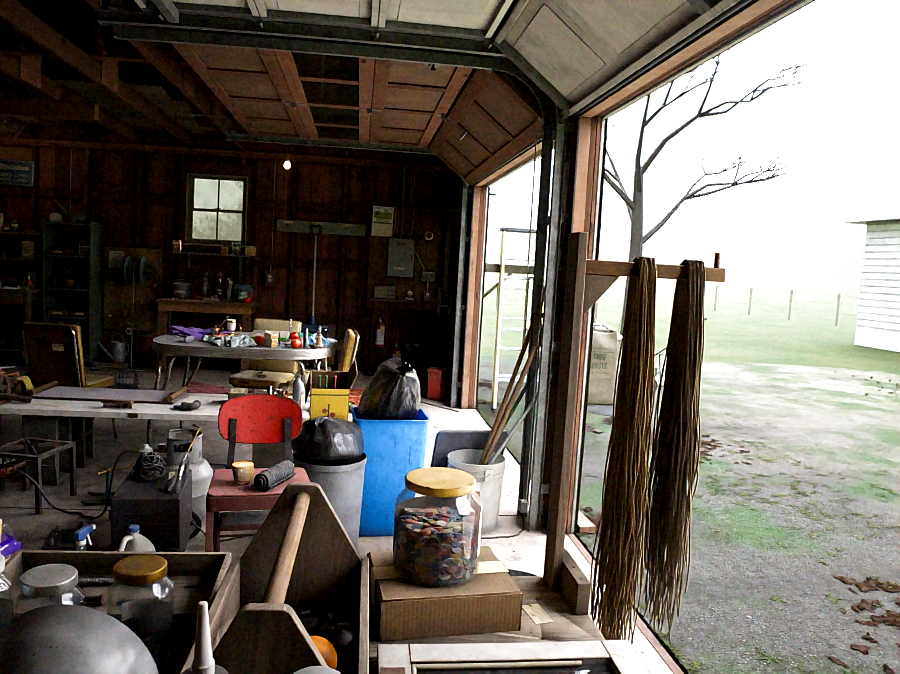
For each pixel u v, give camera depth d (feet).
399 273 27.077
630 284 4.406
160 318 24.652
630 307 4.413
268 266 27.093
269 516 3.747
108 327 26.154
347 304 27.685
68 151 25.573
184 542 9.460
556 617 4.052
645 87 8.973
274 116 17.209
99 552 4.129
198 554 4.224
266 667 2.401
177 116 22.322
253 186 26.387
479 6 9.321
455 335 21.355
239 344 14.382
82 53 15.116
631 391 4.337
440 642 3.709
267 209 26.845
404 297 27.605
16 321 25.989
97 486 12.419
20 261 25.776
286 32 10.220
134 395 13.431
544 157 11.685
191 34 10.693
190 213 26.300
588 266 4.249
